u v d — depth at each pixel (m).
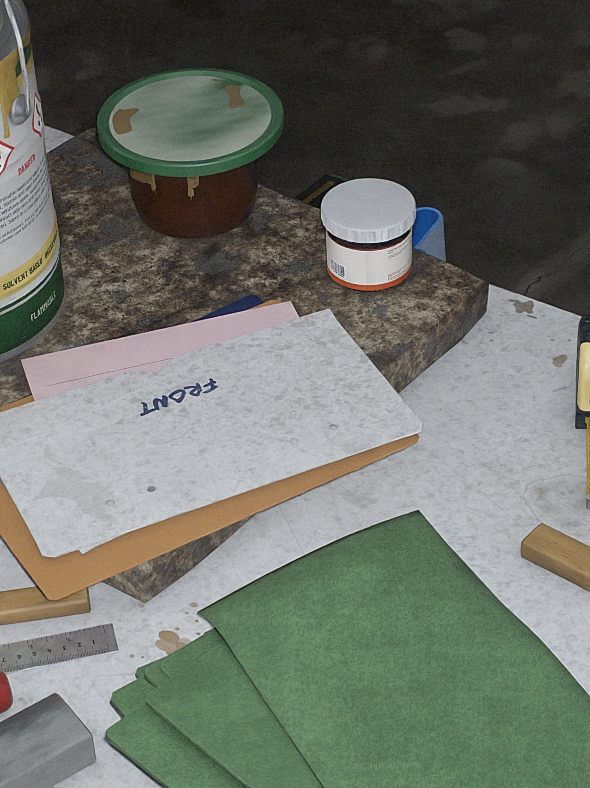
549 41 3.422
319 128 3.233
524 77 3.332
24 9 1.419
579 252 2.939
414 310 1.525
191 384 1.449
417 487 1.421
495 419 1.475
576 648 1.295
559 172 3.106
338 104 3.289
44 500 1.358
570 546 1.345
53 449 1.399
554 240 2.965
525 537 1.354
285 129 3.235
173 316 1.531
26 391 1.467
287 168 3.145
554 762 1.133
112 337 1.513
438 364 1.528
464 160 3.143
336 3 3.556
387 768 1.134
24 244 1.458
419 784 1.125
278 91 3.328
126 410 1.429
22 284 1.471
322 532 1.389
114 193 1.666
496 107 3.262
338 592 1.239
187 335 1.499
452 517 1.395
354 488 1.423
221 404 1.430
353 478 1.431
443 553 1.274
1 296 1.462
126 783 1.222
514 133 3.198
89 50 3.460
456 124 3.226
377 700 1.174
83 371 1.471
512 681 1.179
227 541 1.385
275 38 3.467
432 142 3.187
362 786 1.125
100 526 1.336
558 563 1.337
